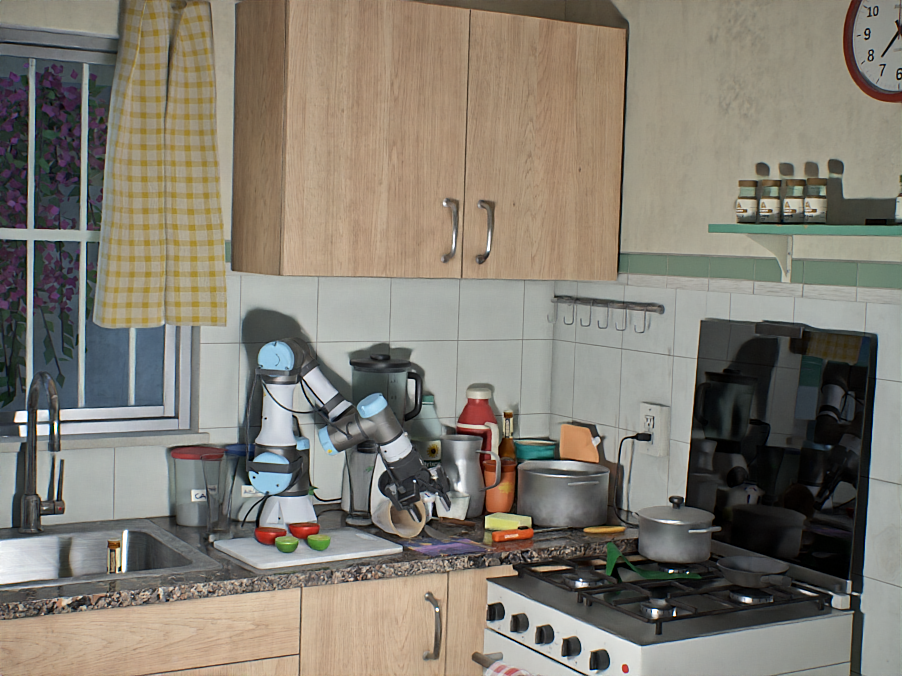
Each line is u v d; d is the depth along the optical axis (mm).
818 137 2868
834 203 2831
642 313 3369
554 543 3026
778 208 2867
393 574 2798
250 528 3083
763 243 2905
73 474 3072
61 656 2504
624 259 3432
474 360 3583
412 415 3331
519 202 3252
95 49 3094
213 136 3105
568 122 3306
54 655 2498
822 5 2854
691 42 3212
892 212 2699
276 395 2918
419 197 3115
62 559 2953
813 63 2878
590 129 3340
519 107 3232
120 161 3037
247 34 3121
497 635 2862
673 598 2779
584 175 3341
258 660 2705
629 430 3418
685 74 3232
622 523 3267
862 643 2767
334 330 3372
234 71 3193
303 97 2953
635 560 2930
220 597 2654
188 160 3124
